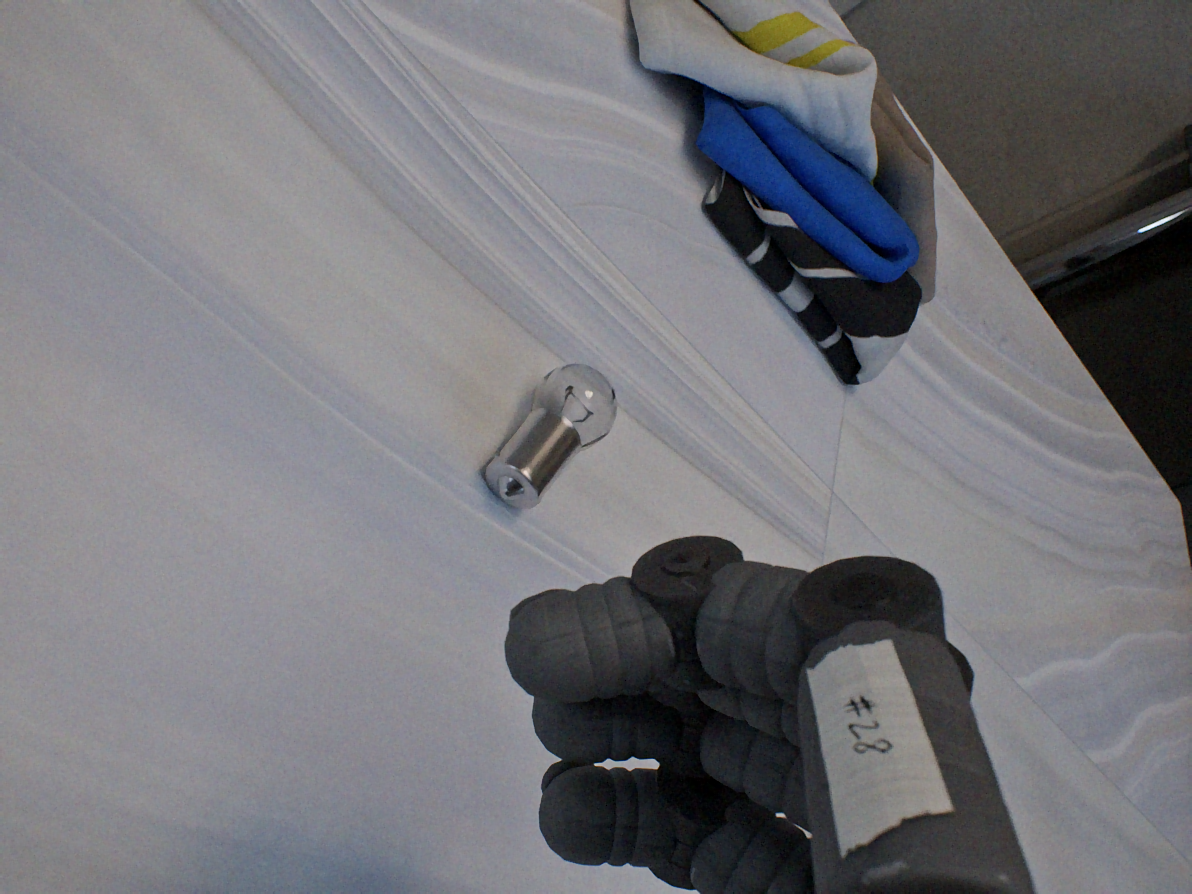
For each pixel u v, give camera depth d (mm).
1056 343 635
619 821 132
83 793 152
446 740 203
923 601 85
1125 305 1289
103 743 156
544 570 239
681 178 351
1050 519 515
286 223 217
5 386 163
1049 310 1327
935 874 60
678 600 96
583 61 329
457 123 271
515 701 219
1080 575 521
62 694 154
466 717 208
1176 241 1121
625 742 128
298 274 214
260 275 207
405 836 189
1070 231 1231
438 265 247
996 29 1110
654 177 338
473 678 213
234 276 202
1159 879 460
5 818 144
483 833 202
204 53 216
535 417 236
